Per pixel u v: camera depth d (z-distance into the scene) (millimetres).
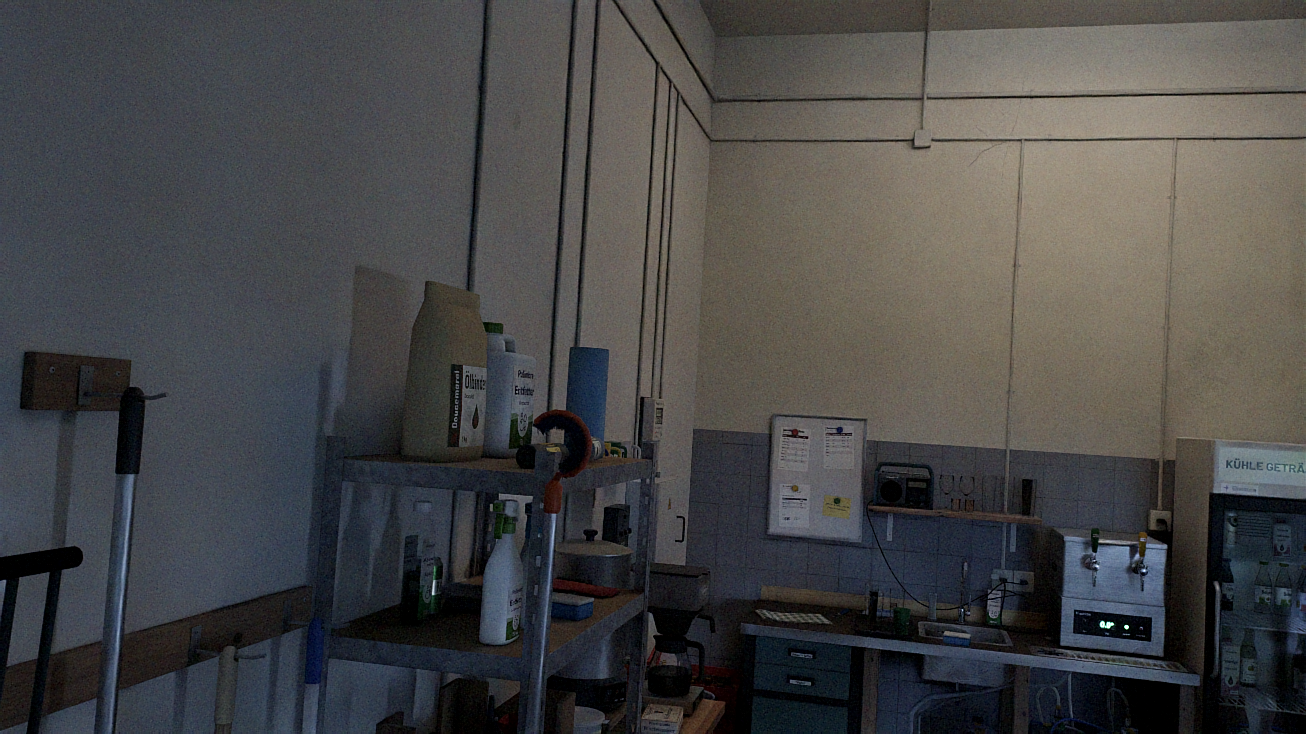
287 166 1809
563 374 3299
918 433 5099
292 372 1852
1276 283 4781
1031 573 4906
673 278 4744
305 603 1898
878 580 5106
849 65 5271
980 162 5101
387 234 2159
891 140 5194
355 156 2023
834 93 5280
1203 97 4891
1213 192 4859
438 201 2380
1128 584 4444
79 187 1369
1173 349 4862
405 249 2238
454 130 2444
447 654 1876
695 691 3516
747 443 5287
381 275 2143
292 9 1803
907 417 5115
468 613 2198
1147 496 4854
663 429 4698
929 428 5089
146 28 1473
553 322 3183
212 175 1620
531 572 1847
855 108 5252
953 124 5139
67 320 1360
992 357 5040
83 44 1366
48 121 1317
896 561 5092
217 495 1669
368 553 2148
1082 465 4924
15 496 1297
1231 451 4194
